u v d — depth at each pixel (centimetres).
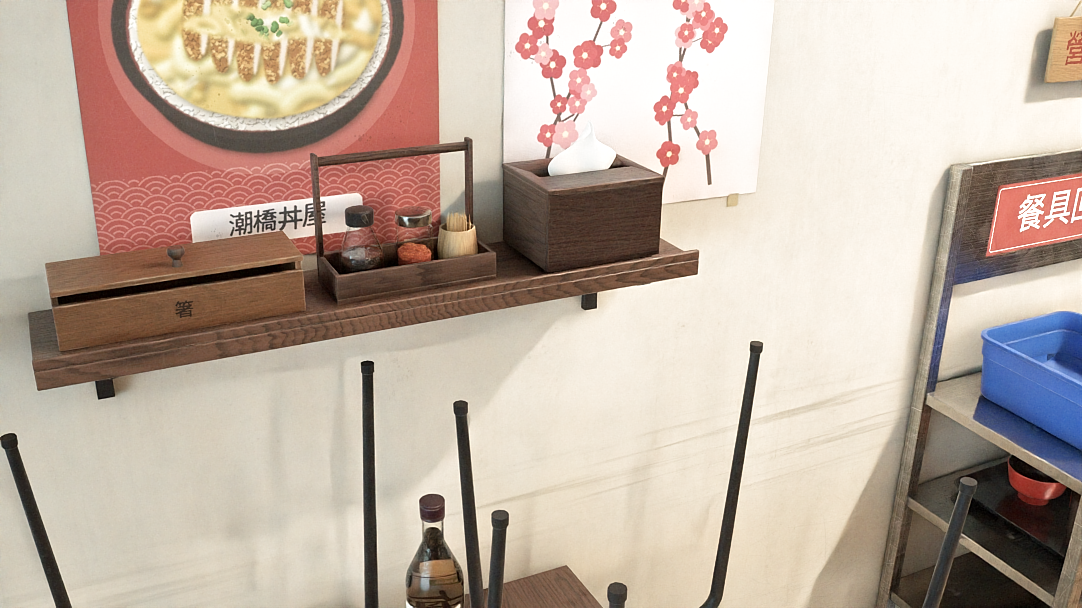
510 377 153.4
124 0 112.9
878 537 206.1
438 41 130.7
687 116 150.7
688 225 158.0
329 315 118.3
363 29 125.8
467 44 132.5
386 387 144.9
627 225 134.5
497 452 157.2
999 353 184.1
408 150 127.8
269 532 144.8
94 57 113.6
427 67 131.0
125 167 119.2
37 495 128.2
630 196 133.1
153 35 115.5
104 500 132.4
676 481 175.8
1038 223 191.1
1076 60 179.5
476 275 129.8
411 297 122.3
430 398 148.7
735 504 143.5
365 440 132.5
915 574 214.0
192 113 120.4
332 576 152.0
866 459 195.9
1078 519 165.1
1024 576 177.8
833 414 187.3
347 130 129.3
